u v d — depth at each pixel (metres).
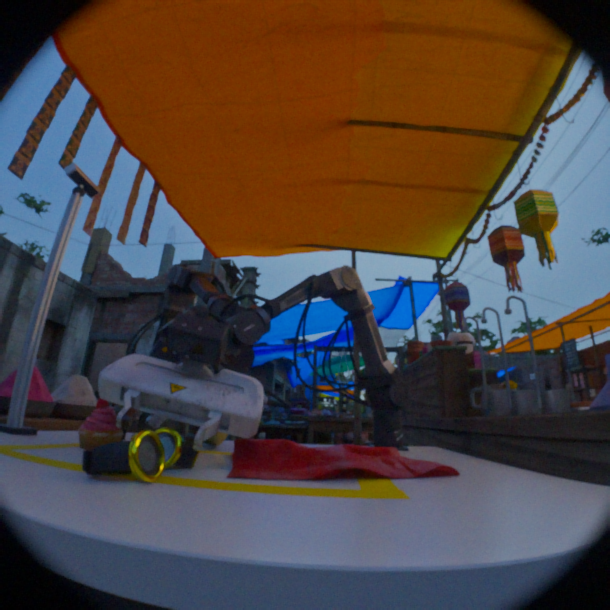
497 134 1.536
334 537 0.172
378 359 0.725
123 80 1.356
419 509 0.227
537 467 0.465
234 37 1.175
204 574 0.136
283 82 1.385
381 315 5.394
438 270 2.916
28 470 0.256
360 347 0.751
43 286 0.594
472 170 1.823
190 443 0.330
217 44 1.196
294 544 0.160
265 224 2.585
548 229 1.375
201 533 0.167
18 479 0.218
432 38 1.177
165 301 0.838
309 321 4.853
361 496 0.269
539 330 5.342
